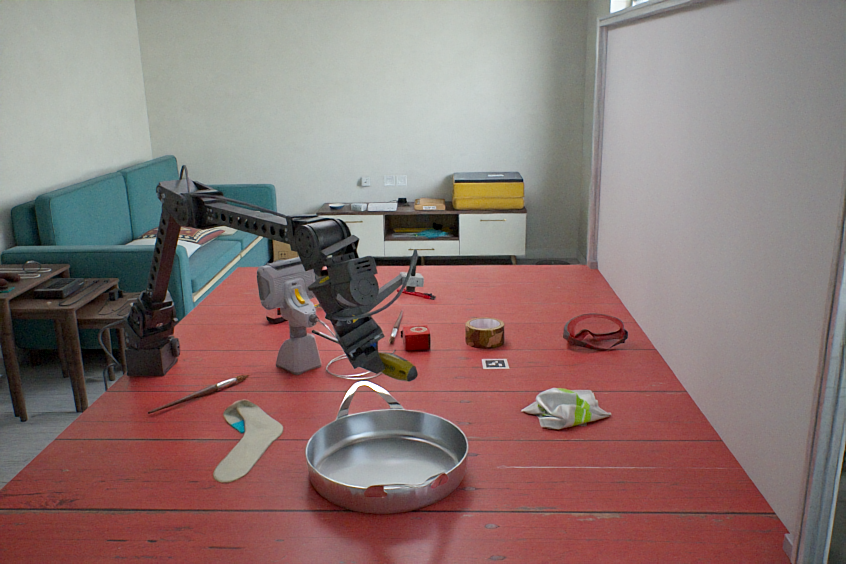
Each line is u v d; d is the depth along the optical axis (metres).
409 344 1.881
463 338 1.980
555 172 5.618
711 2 1.469
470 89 5.469
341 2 5.327
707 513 1.192
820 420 0.981
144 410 1.589
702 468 1.325
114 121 5.020
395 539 1.140
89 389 3.527
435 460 1.362
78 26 4.536
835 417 0.979
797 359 1.111
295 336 1.769
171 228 1.573
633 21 2.099
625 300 2.216
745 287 1.307
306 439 1.453
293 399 1.630
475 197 5.252
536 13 5.315
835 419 0.980
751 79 1.275
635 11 1.981
